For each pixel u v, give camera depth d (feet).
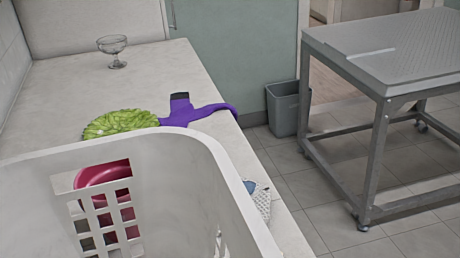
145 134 1.805
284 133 8.492
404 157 7.652
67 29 5.023
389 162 7.551
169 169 1.867
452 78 4.968
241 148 3.029
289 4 7.769
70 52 5.177
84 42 5.160
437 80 4.915
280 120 8.267
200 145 1.727
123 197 1.997
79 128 3.472
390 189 6.897
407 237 5.956
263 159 7.919
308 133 7.944
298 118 7.675
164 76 4.336
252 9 7.620
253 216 1.305
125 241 1.974
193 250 1.956
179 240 1.991
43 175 1.738
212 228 1.714
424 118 8.222
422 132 8.298
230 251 1.474
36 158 1.704
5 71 3.982
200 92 3.927
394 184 7.002
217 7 7.418
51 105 3.909
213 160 1.619
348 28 6.600
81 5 4.924
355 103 9.633
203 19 7.463
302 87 7.195
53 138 3.355
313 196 6.881
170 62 4.685
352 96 9.955
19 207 1.734
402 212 6.406
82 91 4.146
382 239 5.956
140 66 4.642
